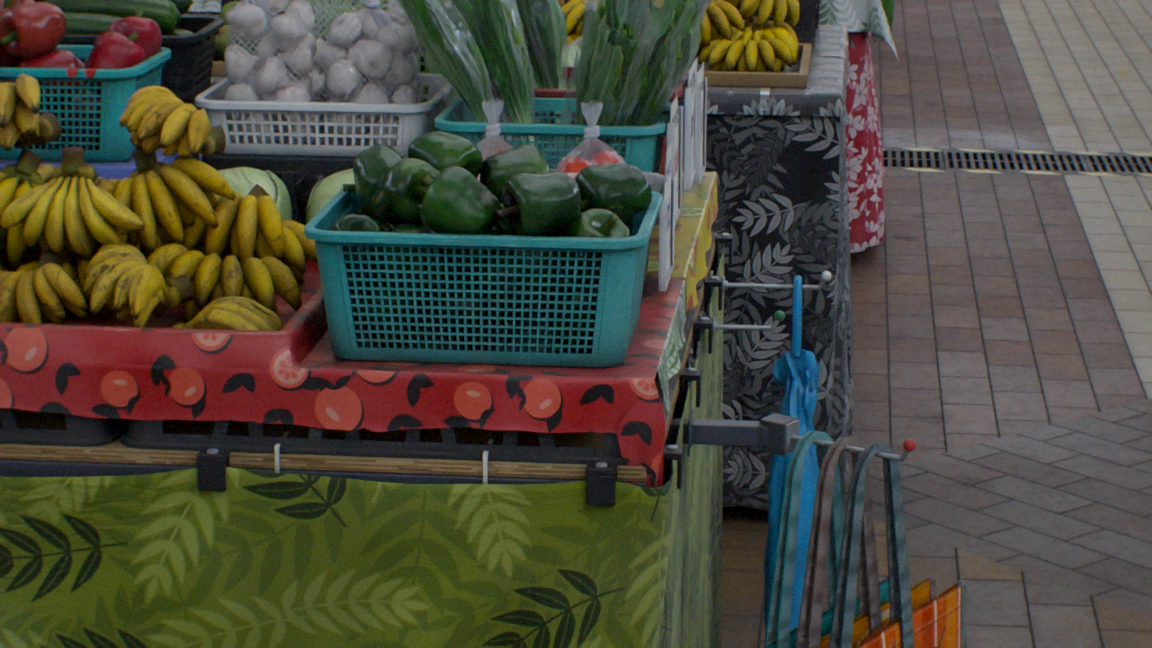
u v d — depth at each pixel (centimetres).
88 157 343.3
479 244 285.0
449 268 300.7
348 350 292.1
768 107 516.7
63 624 295.8
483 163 304.1
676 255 345.0
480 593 290.3
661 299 321.1
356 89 361.0
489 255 286.4
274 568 292.8
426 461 289.4
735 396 532.5
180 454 292.3
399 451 290.2
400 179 290.3
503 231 293.7
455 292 288.3
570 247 284.0
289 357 290.4
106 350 291.9
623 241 283.5
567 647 291.8
